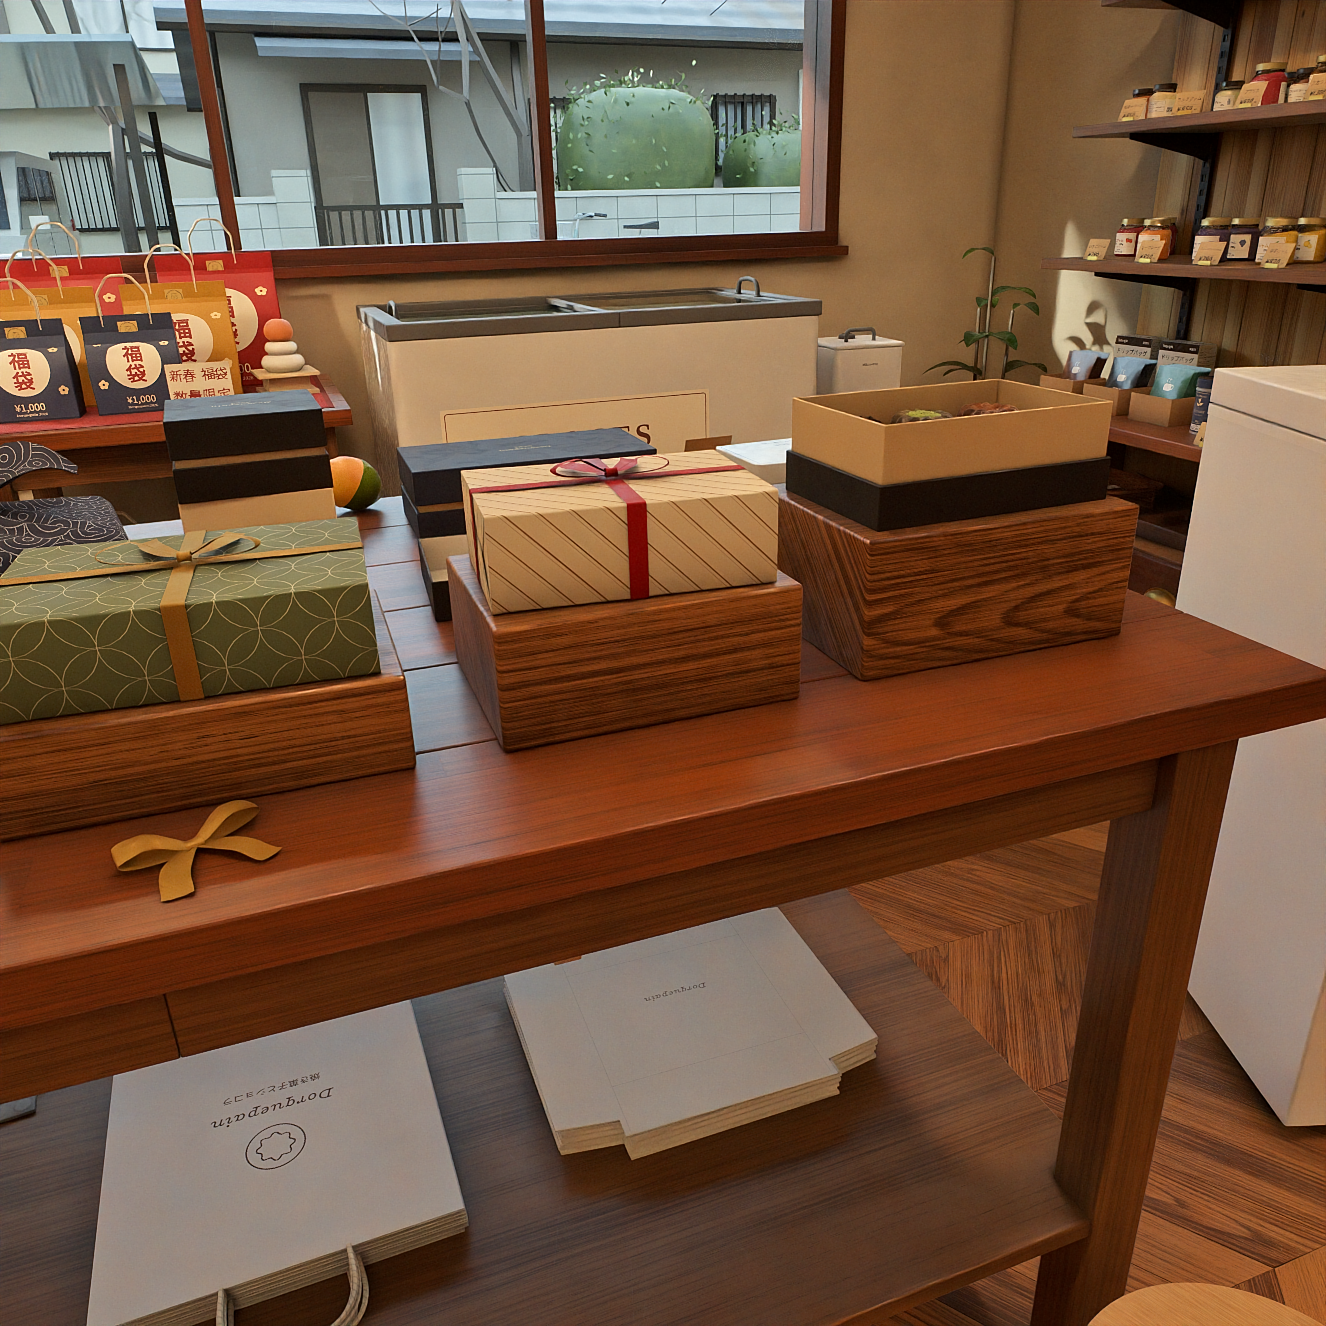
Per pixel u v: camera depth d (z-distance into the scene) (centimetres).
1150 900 80.0
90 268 236.7
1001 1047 145.4
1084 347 301.9
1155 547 234.9
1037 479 74.3
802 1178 97.9
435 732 67.4
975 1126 102.9
